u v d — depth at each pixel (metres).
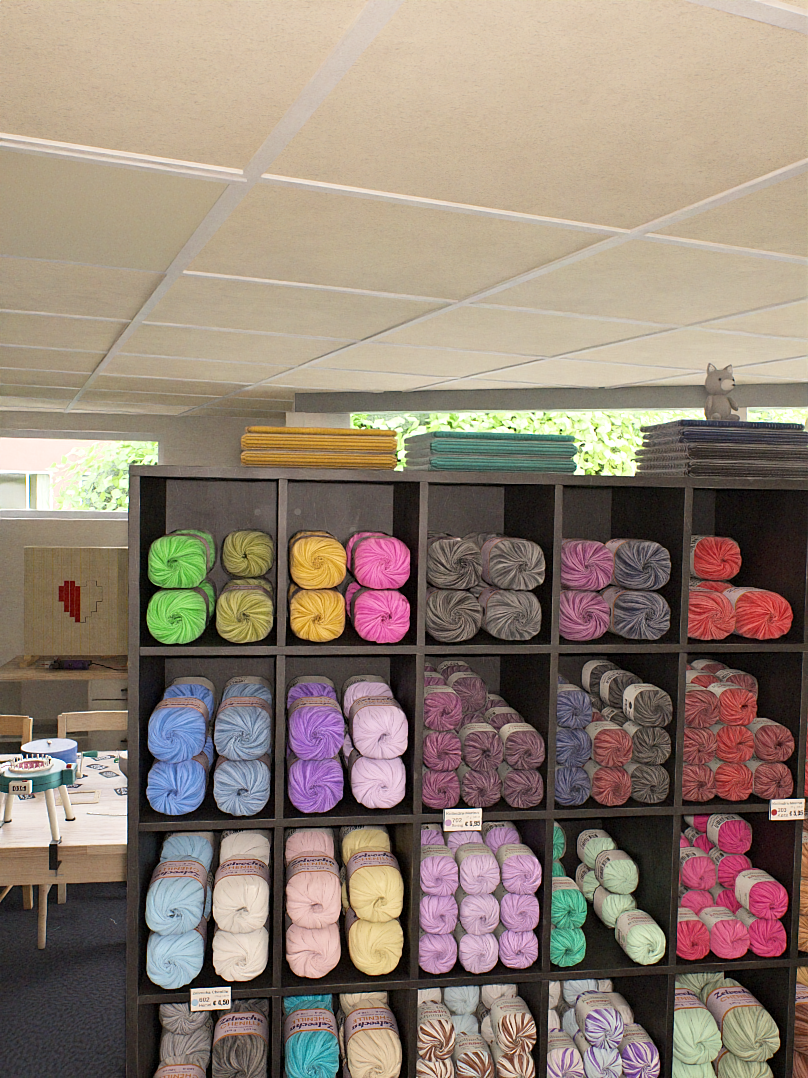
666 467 1.731
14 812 3.067
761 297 1.974
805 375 3.220
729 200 1.312
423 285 1.922
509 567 1.545
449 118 1.057
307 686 1.737
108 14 0.838
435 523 1.890
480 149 1.151
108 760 3.665
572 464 1.596
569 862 1.970
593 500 1.934
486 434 1.582
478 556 1.543
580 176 1.242
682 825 2.002
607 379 3.440
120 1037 3.097
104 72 0.956
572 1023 1.749
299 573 1.508
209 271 1.834
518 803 1.579
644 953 1.619
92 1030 3.133
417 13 0.826
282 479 1.494
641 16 0.824
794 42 0.865
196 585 1.509
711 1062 1.745
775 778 1.638
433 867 1.568
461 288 1.943
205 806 1.575
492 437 1.584
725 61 0.906
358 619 1.531
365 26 0.839
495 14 0.825
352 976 1.579
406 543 1.675
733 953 1.648
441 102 1.014
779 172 1.200
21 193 1.333
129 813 1.486
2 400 4.820
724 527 1.931
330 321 2.357
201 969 1.592
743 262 1.682
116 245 1.613
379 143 1.138
